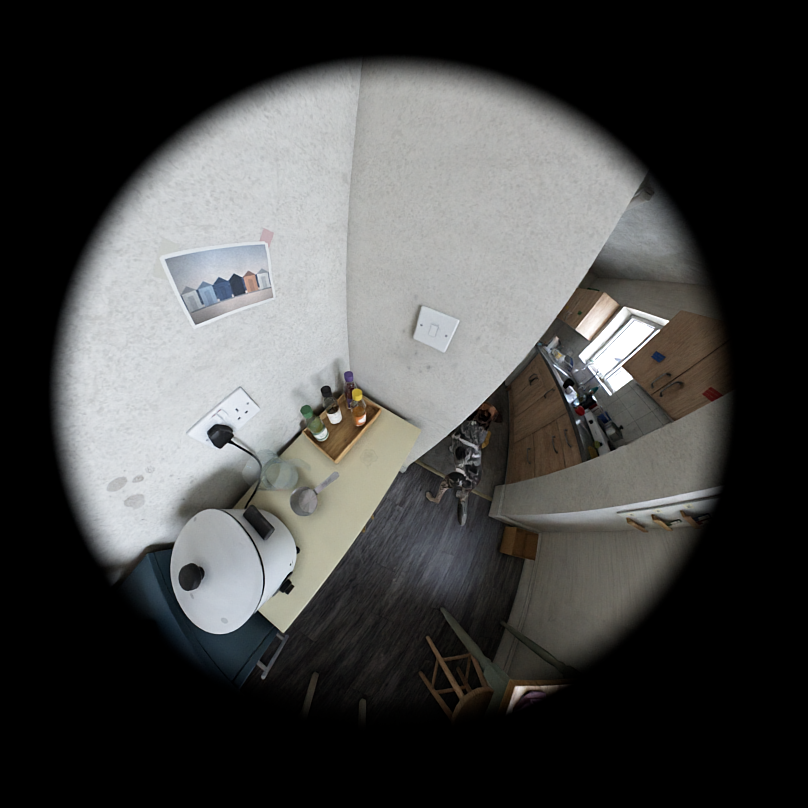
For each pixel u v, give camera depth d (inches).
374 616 16.58
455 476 34.63
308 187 4.20
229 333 6.36
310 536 10.57
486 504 41.15
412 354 15.08
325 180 4.42
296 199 4.37
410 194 5.34
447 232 6.44
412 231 7.29
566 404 31.72
